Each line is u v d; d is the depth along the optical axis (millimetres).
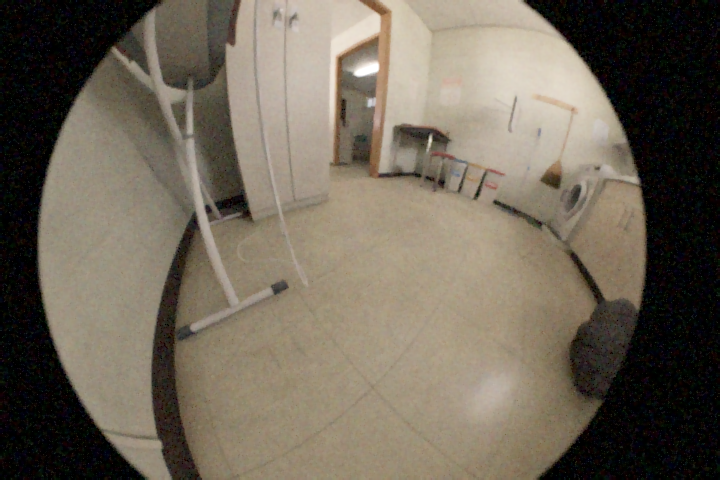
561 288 326
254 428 134
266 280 410
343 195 1082
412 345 273
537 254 558
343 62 2031
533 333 227
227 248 524
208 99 479
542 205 951
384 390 204
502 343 235
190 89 247
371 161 1680
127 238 170
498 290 375
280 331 293
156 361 134
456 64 940
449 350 252
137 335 124
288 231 639
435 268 472
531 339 216
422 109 1606
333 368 239
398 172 2011
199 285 364
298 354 257
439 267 477
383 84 1075
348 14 756
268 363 234
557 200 777
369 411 175
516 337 236
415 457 102
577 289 292
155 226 298
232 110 380
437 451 101
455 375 207
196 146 584
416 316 331
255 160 552
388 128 1454
